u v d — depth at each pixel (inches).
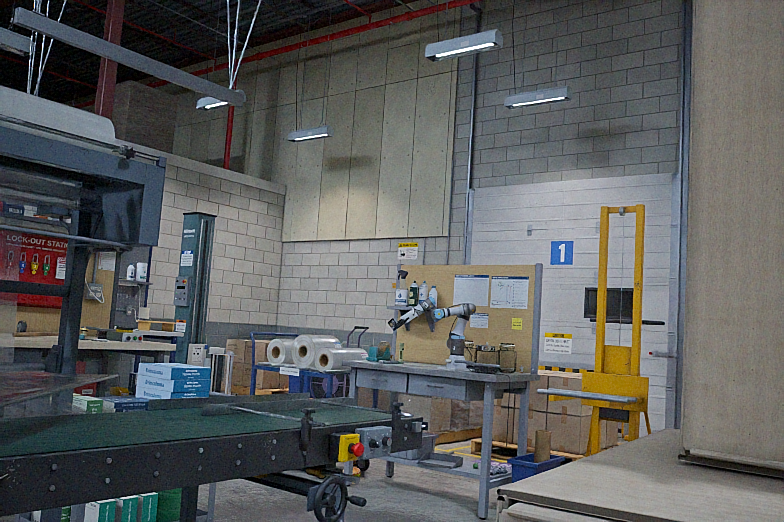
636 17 338.79
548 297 346.95
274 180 479.36
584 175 345.86
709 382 12.64
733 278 12.58
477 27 390.01
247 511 154.84
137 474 57.58
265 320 456.57
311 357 204.26
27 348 142.61
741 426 12.21
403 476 203.52
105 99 347.14
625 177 330.30
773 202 12.28
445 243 390.88
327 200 447.10
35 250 170.03
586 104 349.48
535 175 362.15
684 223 313.74
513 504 10.25
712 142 13.09
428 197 399.75
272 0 449.56
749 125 12.69
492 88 383.88
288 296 460.33
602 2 350.39
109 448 55.84
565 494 9.93
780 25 12.52
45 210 95.44
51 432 60.61
